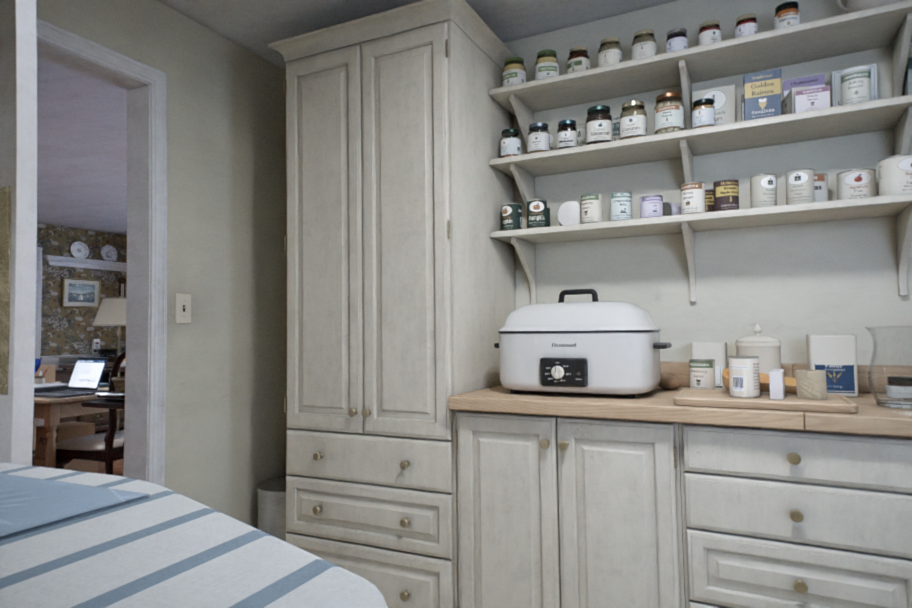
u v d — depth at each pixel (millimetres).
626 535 1776
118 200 5733
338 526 2235
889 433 1479
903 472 1498
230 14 2404
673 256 2314
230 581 275
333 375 2256
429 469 2065
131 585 274
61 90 3157
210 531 343
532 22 2480
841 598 1547
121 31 2176
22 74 1163
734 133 2034
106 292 7510
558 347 1954
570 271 2487
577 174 2487
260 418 2700
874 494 1524
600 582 1805
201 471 2416
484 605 1963
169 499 411
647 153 2245
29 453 1152
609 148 2174
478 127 2288
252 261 2683
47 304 6909
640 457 1764
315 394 2289
